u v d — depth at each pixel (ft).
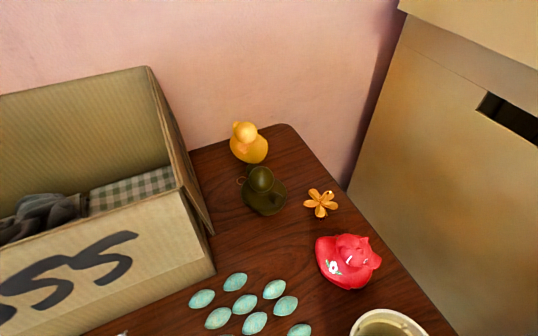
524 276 1.604
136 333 1.164
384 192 2.569
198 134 1.948
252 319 1.162
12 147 1.296
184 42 1.478
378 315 0.978
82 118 1.343
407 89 1.950
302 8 1.637
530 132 2.534
